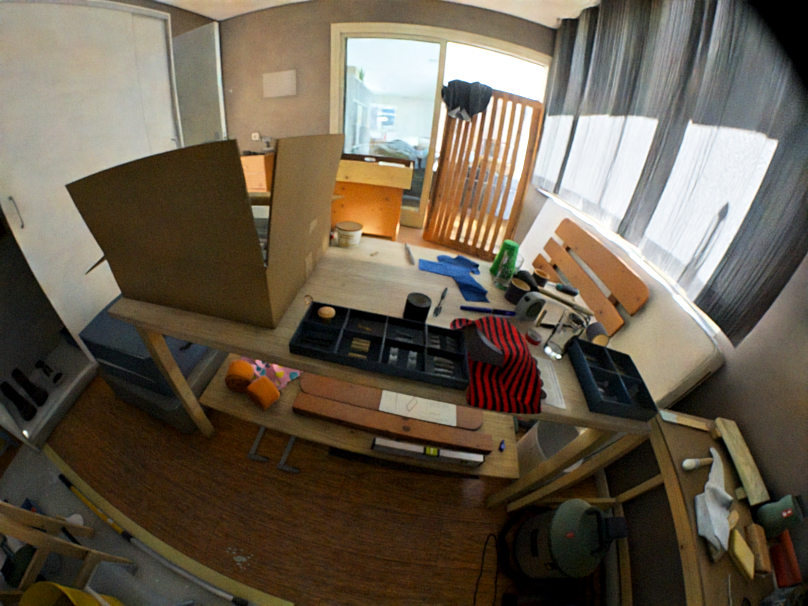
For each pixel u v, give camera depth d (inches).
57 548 15.58
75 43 17.22
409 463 32.00
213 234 14.76
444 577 26.30
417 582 26.31
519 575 23.44
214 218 13.72
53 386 43.65
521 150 159.25
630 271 26.26
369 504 35.38
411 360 16.60
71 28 14.39
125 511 31.25
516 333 16.48
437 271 26.30
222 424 44.85
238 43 68.06
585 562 15.78
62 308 39.42
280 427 35.75
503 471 29.57
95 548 25.46
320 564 28.98
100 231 16.92
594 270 35.40
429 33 52.46
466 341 18.91
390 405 37.26
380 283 24.32
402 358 17.48
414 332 19.32
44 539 14.45
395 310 21.43
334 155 20.44
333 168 21.90
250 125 97.26
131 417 44.24
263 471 39.07
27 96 16.06
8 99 13.34
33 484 29.69
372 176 80.12
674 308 18.03
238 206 12.71
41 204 28.57
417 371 15.70
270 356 18.07
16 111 15.83
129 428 42.47
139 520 30.71
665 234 19.22
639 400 13.25
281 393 39.84
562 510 22.54
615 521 15.83
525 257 66.65
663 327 19.81
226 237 14.72
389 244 30.86
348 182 87.69
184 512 32.98
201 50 43.45
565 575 16.97
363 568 28.44
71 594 10.85
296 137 12.14
